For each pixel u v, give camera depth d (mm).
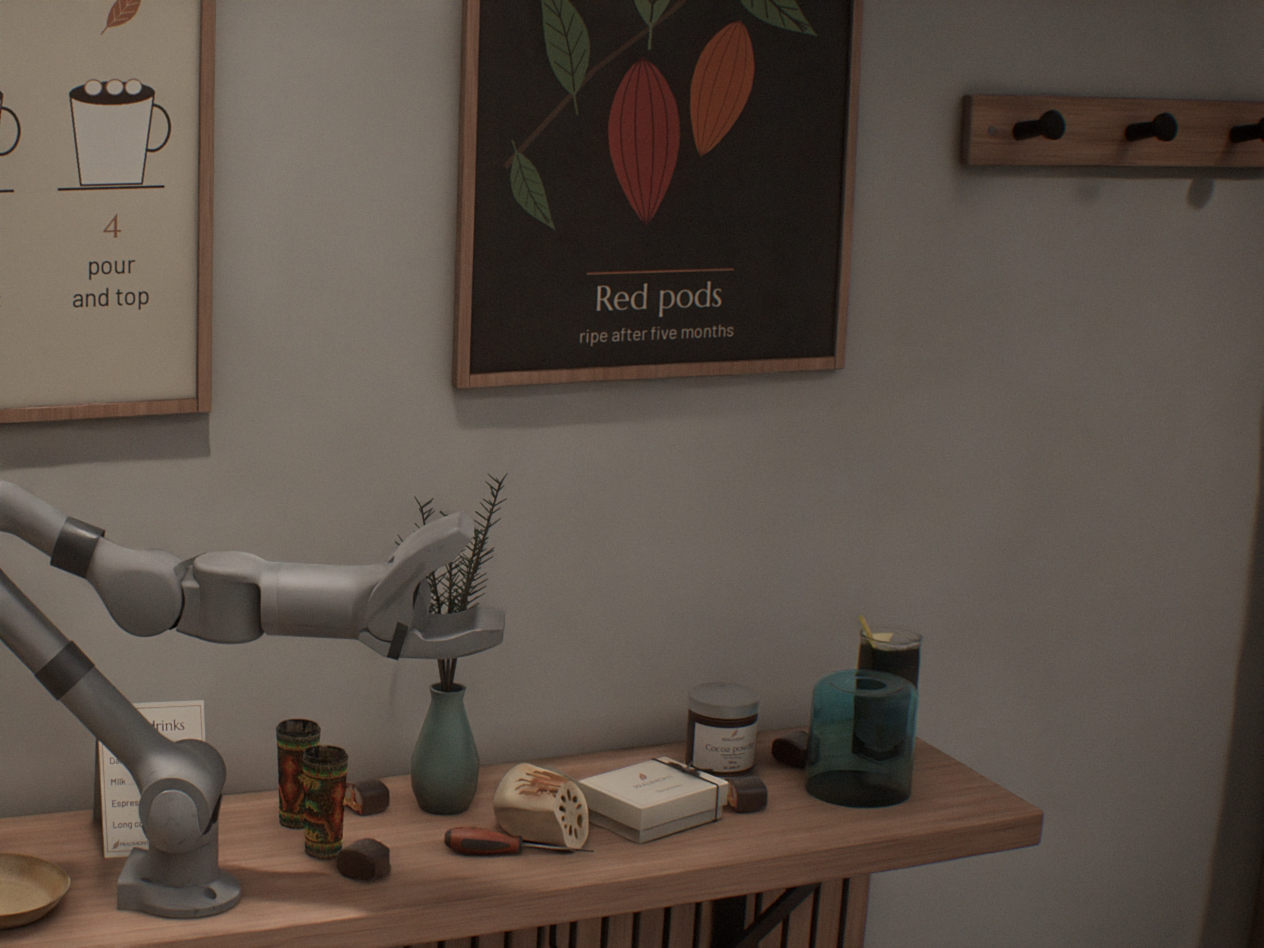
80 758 2354
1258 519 2842
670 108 2417
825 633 2639
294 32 2266
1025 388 2665
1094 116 2596
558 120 2376
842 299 2533
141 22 2203
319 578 2060
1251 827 2958
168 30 2214
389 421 2392
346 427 2377
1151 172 2665
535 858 2263
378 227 2342
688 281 2468
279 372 2339
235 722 2406
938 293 2593
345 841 2298
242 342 2318
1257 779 2942
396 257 2355
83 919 2100
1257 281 2759
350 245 2335
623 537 2517
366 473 2396
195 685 2381
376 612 2039
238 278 2302
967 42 2536
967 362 2627
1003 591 2717
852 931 2730
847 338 2563
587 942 2599
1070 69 2593
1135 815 2875
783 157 2476
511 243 2387
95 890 2164
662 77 2406
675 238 2452
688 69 2414
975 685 2733
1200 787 2906
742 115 2448
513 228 2384
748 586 2588
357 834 2316
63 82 2190
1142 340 2712
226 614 2062
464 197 2352
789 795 2436
